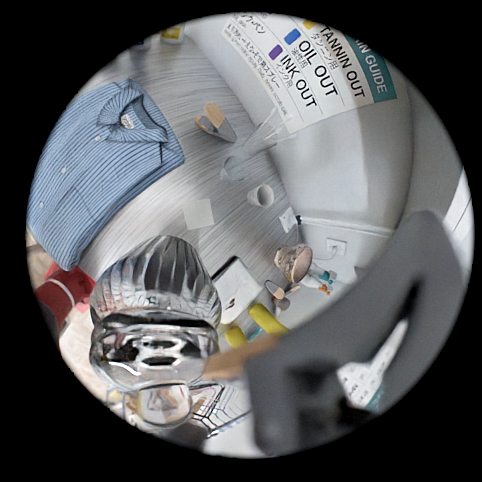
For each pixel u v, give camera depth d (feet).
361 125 0.314
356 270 1.085
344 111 0.318
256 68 0.324
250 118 0.779
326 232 1.222
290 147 0.806
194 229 0.738
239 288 1.021
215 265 0.891
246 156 0.842
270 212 1.138
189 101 0.438
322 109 0.395
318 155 0.692
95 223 0.281
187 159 0.595
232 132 0.656
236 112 0.666
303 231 1.557
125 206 0.433
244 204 0.938
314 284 1.618
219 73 0.420
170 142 0.486
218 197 0.793
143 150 0.384
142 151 0.383
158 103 0.328
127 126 0.273
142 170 0.400
